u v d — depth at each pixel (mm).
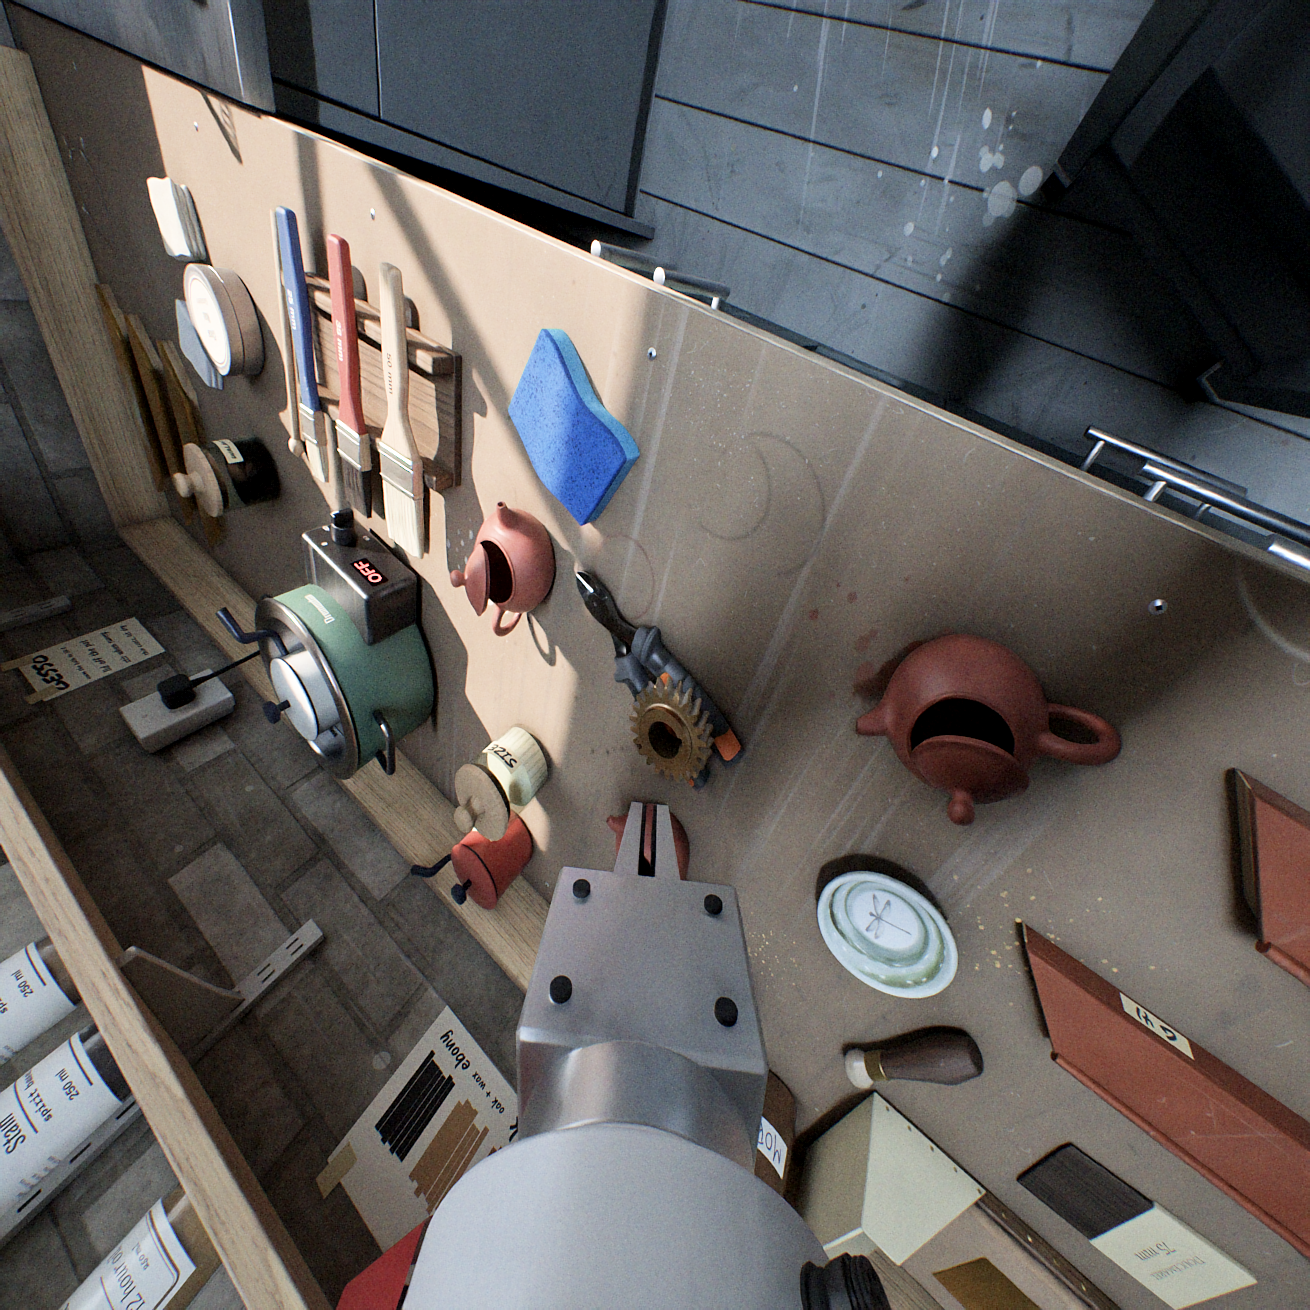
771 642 350
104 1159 437
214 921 578
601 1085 102
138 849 608
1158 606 231
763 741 384
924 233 876
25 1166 343
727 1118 105
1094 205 758
